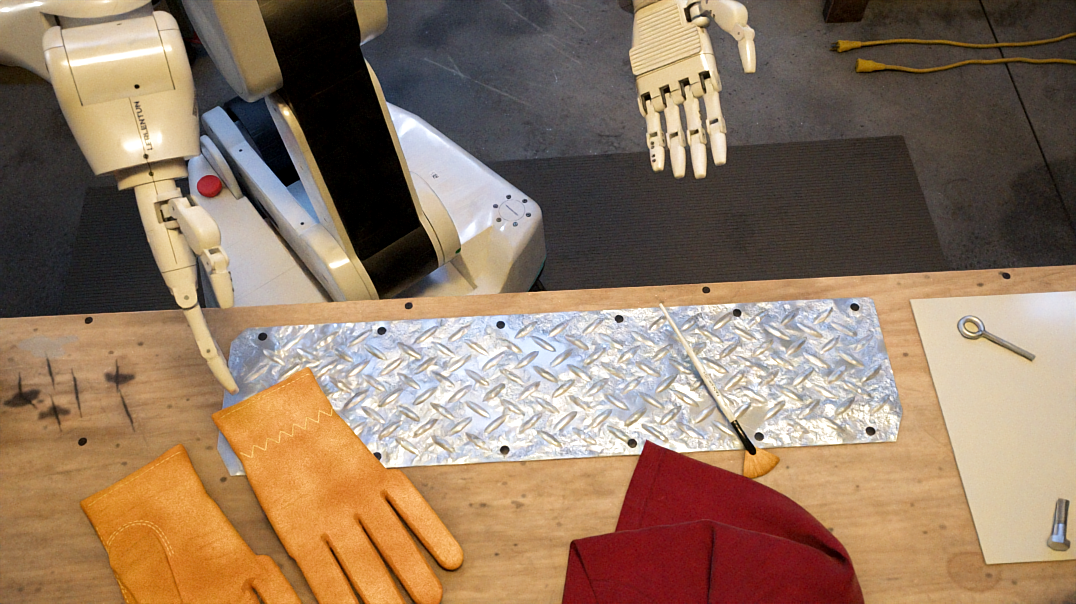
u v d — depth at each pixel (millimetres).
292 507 785
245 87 1084
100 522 796
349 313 913
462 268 1563
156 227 716
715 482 818
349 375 877
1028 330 890
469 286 1577
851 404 855
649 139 889
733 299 915
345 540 774
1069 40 2257
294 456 810
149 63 706
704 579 773
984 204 2017
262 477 798
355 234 1324
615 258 1957
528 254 1573
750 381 869
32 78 2242
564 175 2069
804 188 2042
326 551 769
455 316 910
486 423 851
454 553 777
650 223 2000
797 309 906
